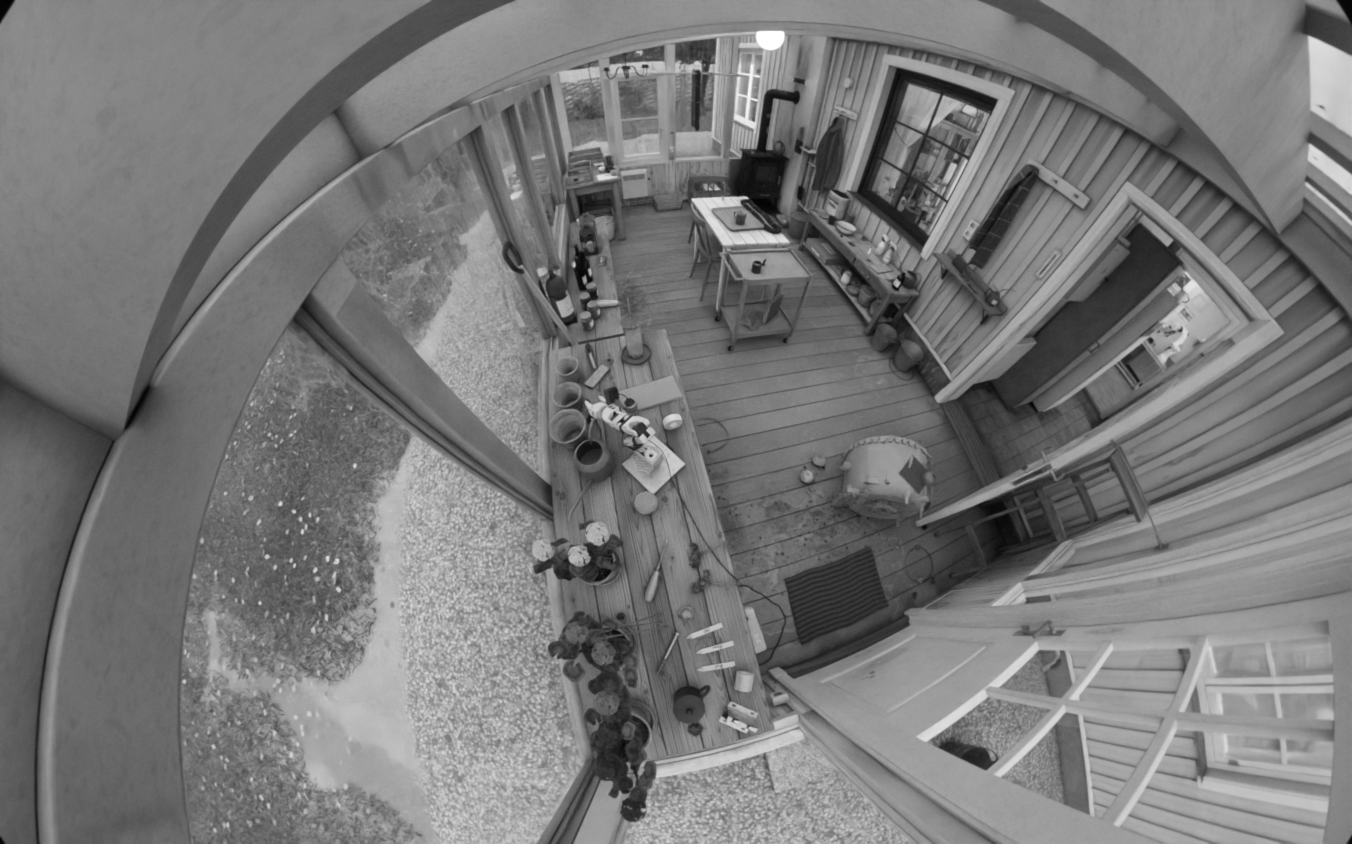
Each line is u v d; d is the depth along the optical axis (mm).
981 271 1523
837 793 1010
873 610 1524
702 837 929
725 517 1838
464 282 3045
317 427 2053
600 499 1063
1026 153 868
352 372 343
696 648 836
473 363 2430
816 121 2448
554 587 1111
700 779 1118
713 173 3570
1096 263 886
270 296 173
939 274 1894
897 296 2167
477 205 4206
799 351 2455
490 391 2283
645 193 3618
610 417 1025
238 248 142
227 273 136
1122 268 875
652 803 1044
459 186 4780
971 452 2000
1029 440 2046
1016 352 1792
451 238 3611
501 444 794
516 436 2093
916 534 1734
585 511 1042
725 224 2139
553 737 1216
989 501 1689
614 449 1152
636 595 914
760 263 1866
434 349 2540
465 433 616
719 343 2484
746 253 2036
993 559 1593
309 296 234
